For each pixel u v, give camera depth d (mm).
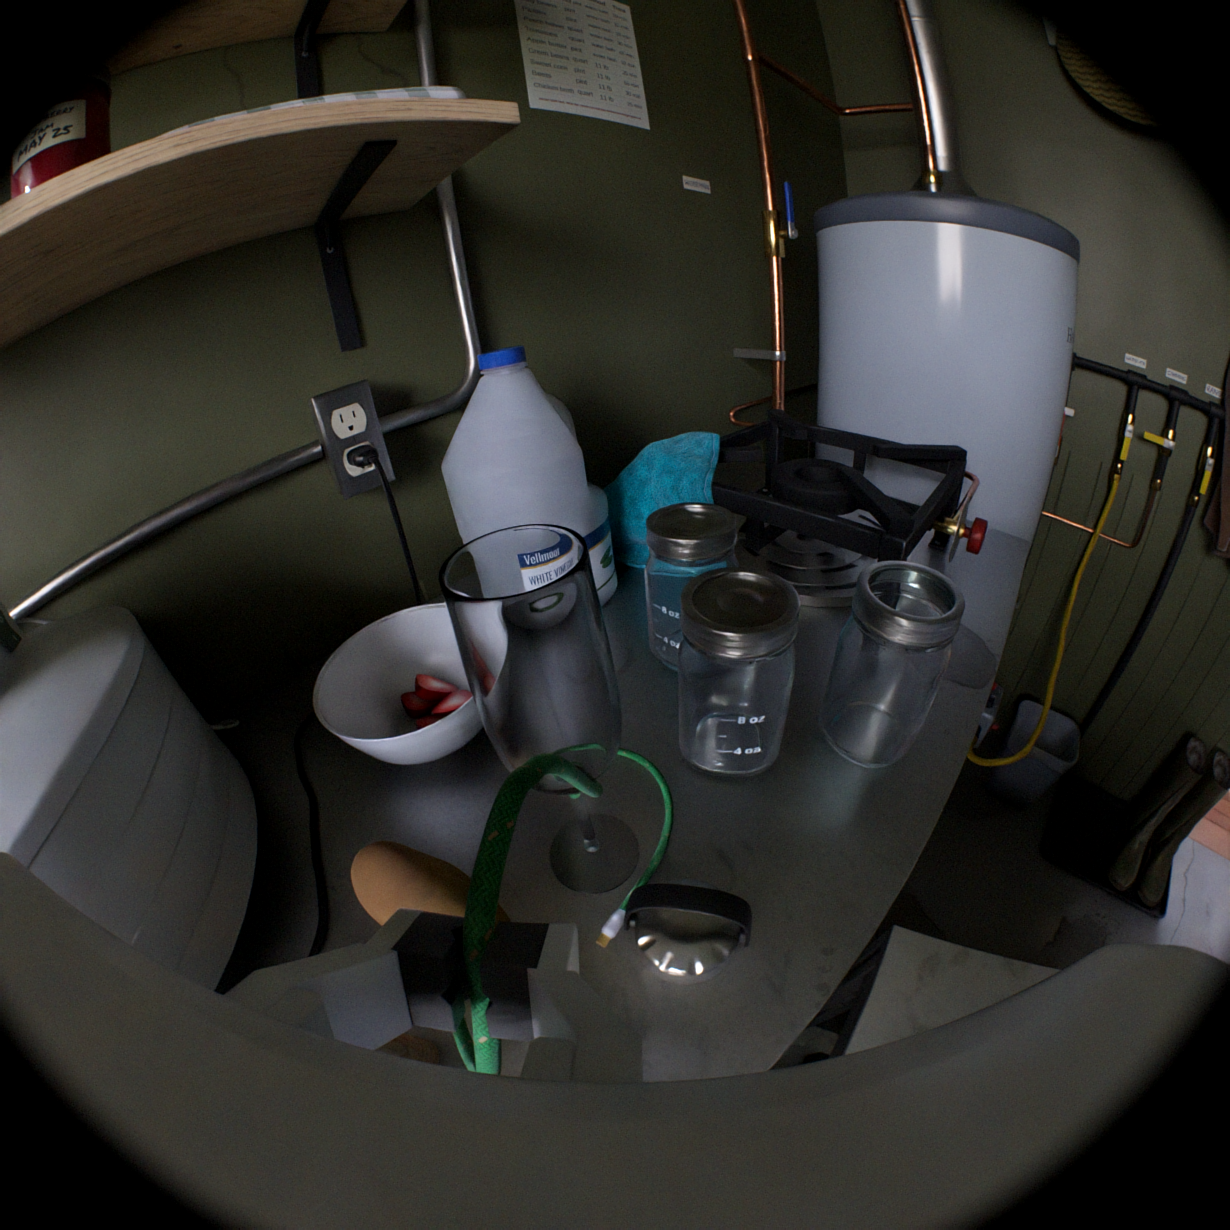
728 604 267
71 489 252
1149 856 645
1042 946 646
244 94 193
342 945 229
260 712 422
